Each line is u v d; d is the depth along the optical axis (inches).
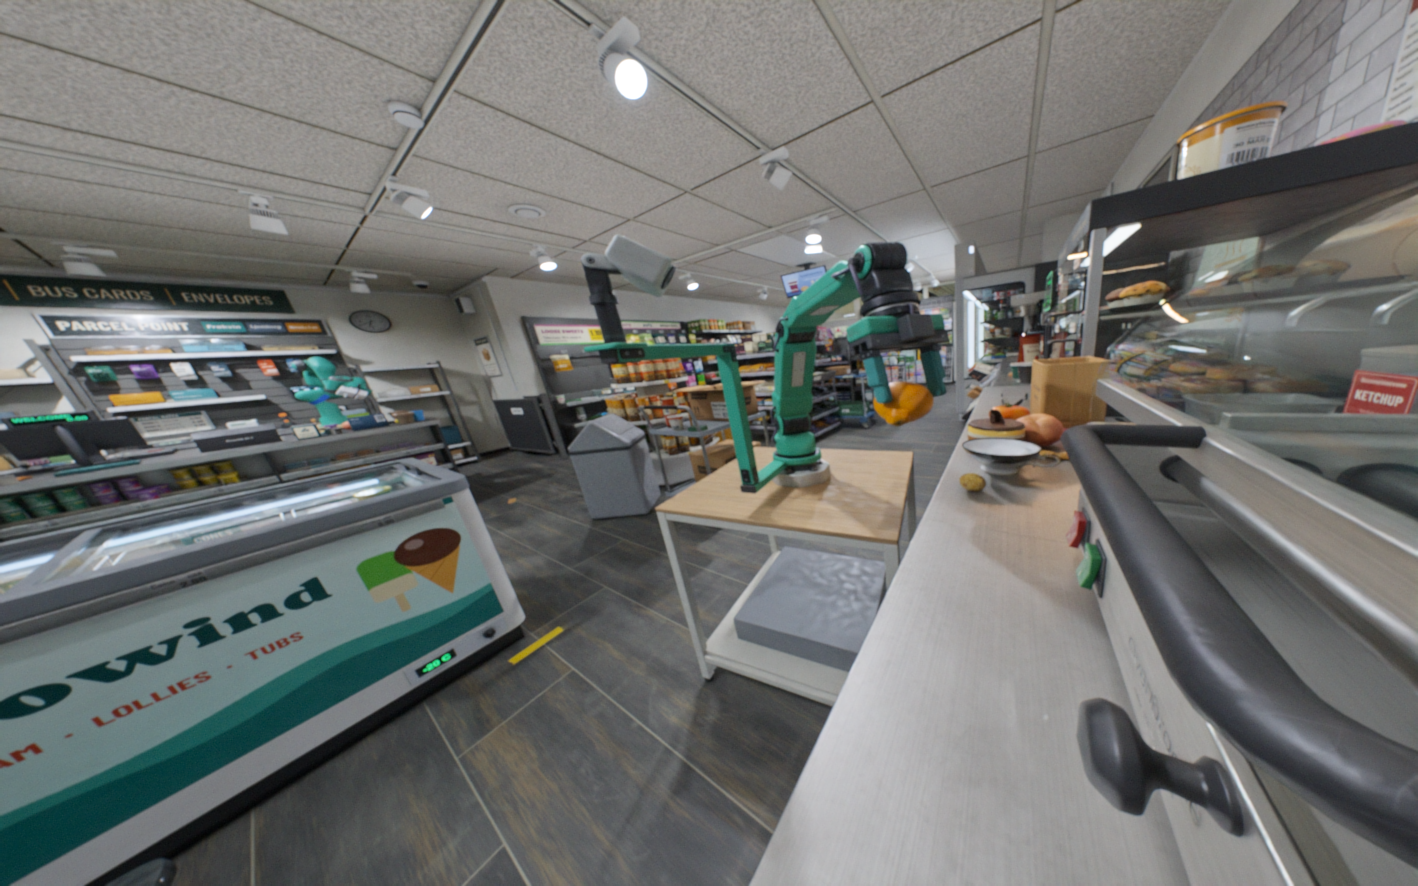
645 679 42.34
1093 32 52.16
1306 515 3.32
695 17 44.14
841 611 40.00
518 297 153.75
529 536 83.48
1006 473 21.04
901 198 105.79
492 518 96.59
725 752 33.66
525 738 36.75
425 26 42.11
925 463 107.27
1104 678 8.47
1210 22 52.37
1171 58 58.92
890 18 46.80
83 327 100.91
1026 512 16.54
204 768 30.20
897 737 7.63
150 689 28.19
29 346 89.21
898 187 98.05
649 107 58.70
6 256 88.84
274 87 48.34
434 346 163.41
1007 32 50.73
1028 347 68.60
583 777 32.71
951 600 11.45
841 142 73.99
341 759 36.41
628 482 86.24
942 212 121.77
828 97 60.40
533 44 45.64
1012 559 13.22
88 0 36.27
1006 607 10.94
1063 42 53.47
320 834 30.32
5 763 24.13
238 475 78.00
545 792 31.82
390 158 65.32
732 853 26.75
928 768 7.02
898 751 7.36
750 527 30.70
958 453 25.82
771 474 34.04
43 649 25.00
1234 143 25.40
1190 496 10.21
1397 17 27.79
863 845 6.03
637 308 202.88
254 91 48.67
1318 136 34.81
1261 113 24.50
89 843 26.45
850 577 45.76
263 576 32.37
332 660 35.84
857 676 9.13
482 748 36.16
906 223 128.56
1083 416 26.61
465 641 44.63
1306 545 3.31
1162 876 5.39
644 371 101.52
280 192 72.47
